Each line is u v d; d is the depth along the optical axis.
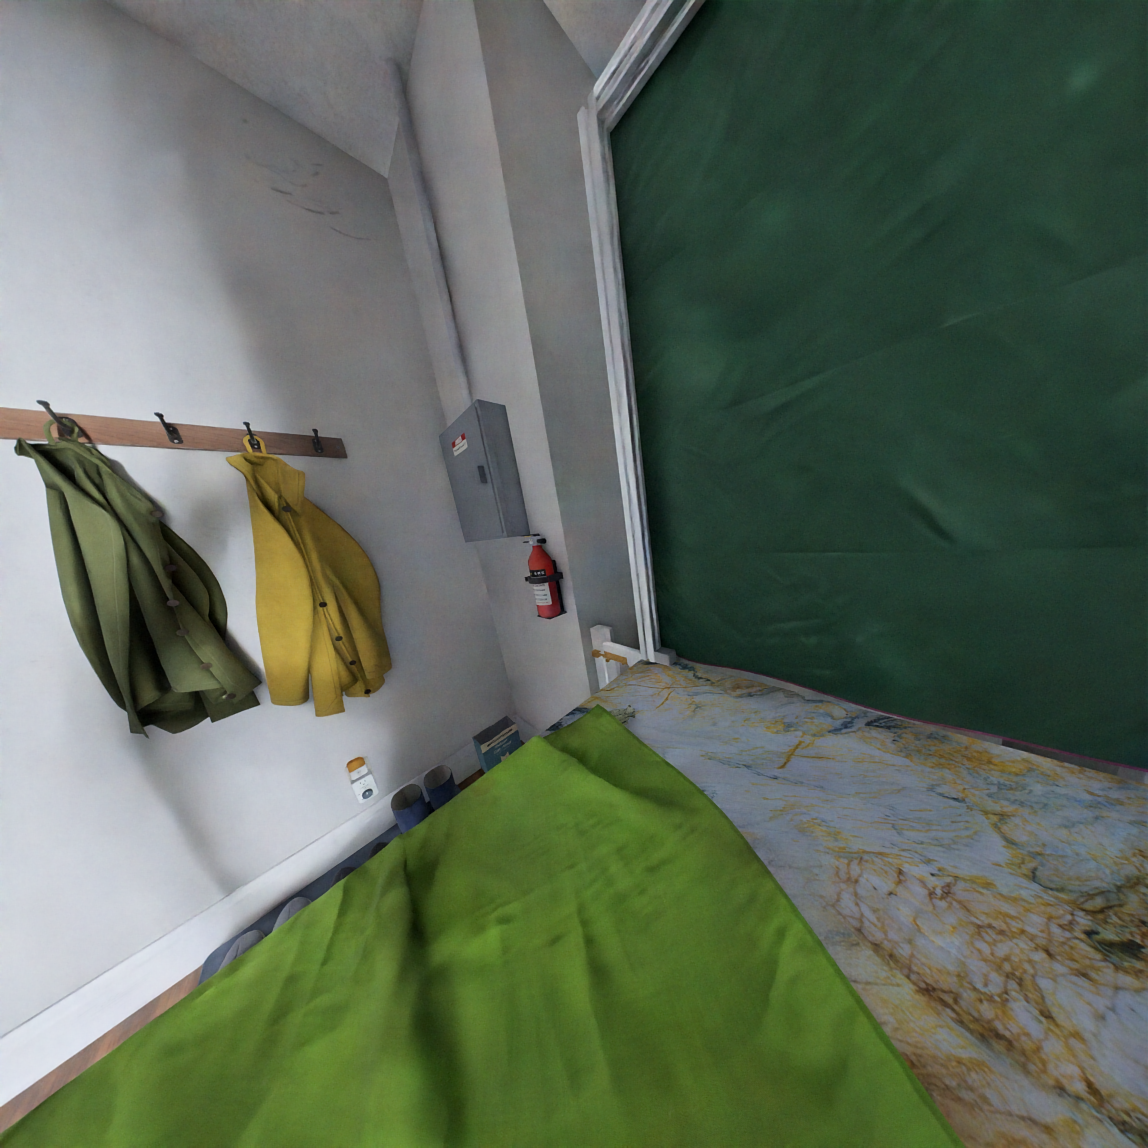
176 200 0.707
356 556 0.921
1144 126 0.183
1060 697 0.262
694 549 0.460
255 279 0.801
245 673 0.758
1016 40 0.199
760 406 0.360
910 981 0.157
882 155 0.248
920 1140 0.118
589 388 0.880
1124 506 0.219
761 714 0.370
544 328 0.754
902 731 0.317
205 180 0.734
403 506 1.082
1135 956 0.156
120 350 0.666
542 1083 0.141
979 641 0.284
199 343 0.742
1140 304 0.197
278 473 0.754
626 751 0.337
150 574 0.632
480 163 0.687
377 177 0.974
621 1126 0.129
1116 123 0.188
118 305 0.661
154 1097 0.151
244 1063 0.158
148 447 0.699
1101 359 0.211
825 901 0.192
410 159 0.797
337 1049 0.158
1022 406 0.235
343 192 0.917
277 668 0.794
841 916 0.184
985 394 0.243
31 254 0.592
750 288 0.336
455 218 0.802
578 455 0.864
